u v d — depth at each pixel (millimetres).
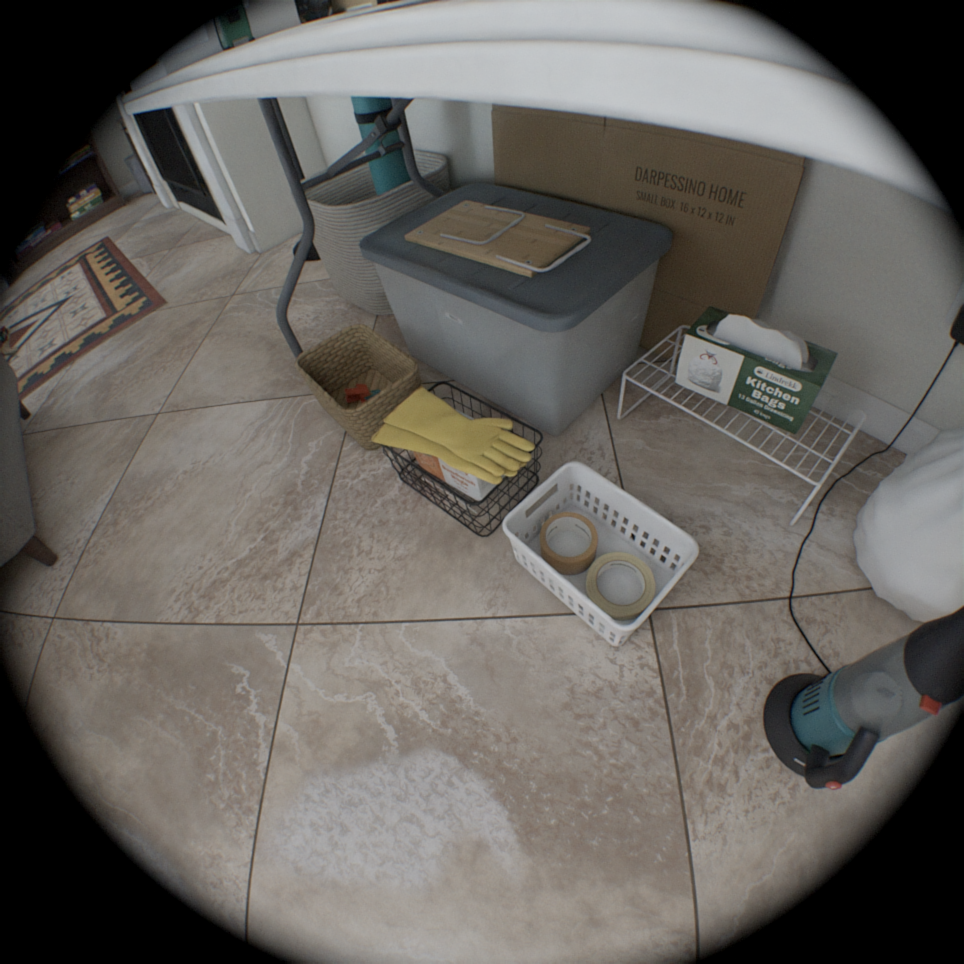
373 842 580
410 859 564
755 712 624
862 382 856
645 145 849
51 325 1756
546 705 671
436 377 1165
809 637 675
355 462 1018
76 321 1717
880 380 824
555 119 949
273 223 1772
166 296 1700
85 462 1146
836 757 535
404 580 826
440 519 897
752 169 738
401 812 602
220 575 876
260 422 1142
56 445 1215
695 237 888
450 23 185
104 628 827
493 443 808
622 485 896
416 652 743
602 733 638
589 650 713
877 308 752
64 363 1507
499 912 515
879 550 629
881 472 837
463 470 795
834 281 783
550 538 838
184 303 1631
